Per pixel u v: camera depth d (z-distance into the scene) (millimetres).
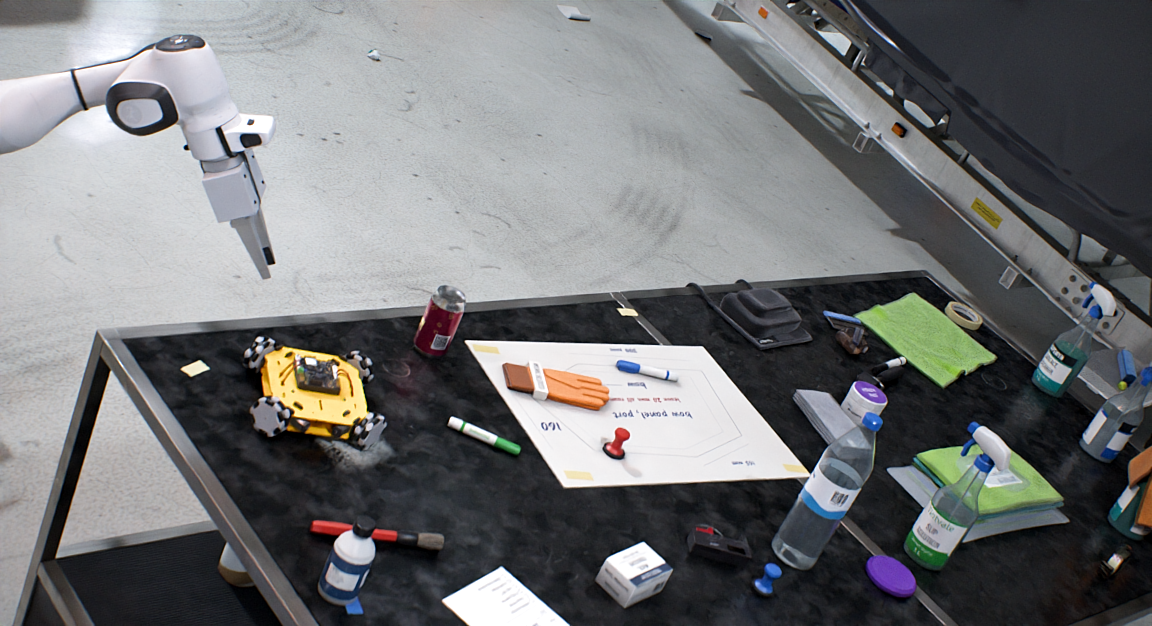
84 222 4291
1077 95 5199
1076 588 3067
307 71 5706
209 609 2805
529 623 2333
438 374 2808
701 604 2542
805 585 2706
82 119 4762
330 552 2188
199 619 2775
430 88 6022
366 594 2247
